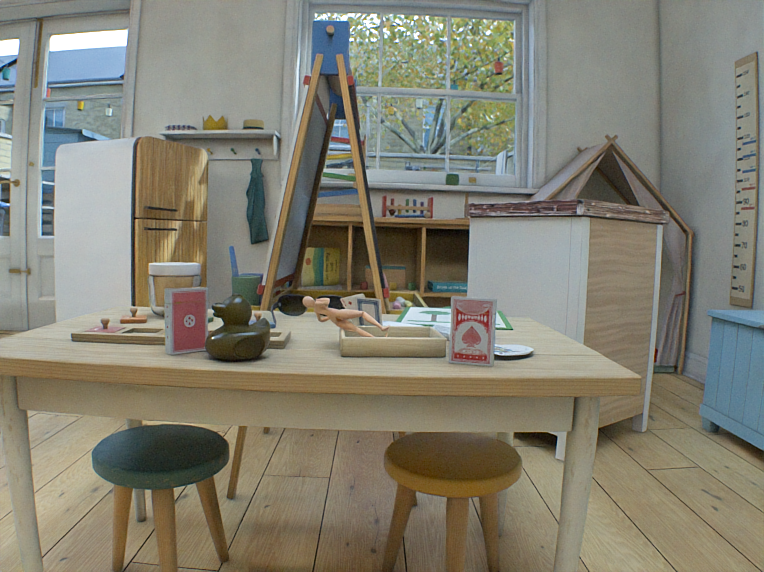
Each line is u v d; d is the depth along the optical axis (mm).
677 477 1532
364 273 3192
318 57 1283
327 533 1236
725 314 1829
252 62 3113
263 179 3173
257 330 748
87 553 1062
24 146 3350
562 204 1654
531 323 1166
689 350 2830
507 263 1870
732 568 1038
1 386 732
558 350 875
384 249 3181
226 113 3137
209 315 1150
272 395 740
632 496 1422
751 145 2275
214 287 3222
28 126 3341
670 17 2963
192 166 2745
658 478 1532
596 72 3139
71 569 996
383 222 2834
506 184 3320
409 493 1036
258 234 3172
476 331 756
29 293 3446
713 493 1409
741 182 2363
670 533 1210
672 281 2989
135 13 3054
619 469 1611
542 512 1350
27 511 757
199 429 1069
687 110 2847
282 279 1593
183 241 2717
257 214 3115
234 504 1354
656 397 2405
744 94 2304
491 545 1065
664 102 3105
